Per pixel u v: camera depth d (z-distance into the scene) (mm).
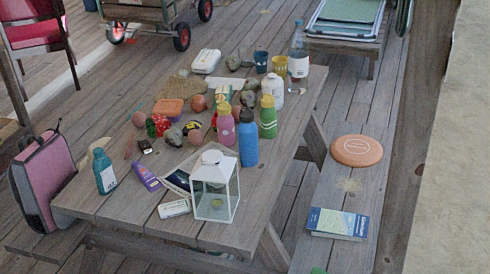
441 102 3416
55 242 1904
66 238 1918
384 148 2281
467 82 3614
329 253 1788
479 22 4480
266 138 1874
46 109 3614
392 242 1484
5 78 2866
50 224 1893
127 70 4062
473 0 4922
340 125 2453
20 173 1735
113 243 1973
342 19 3726
